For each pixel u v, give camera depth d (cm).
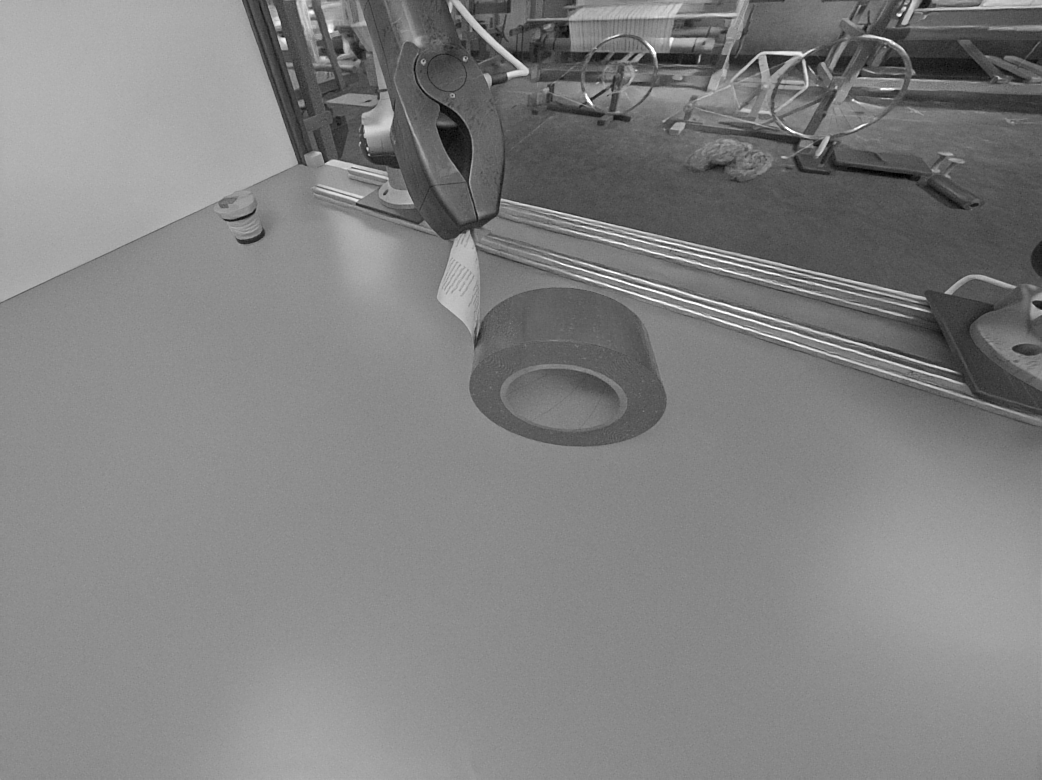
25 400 36.7
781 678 19.1
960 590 21.2
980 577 21.6
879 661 19.3
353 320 42.1
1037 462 25.9
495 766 17.7
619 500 26.0
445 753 18.1
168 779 18.1
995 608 20.5
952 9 244.9
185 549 25.6
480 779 17.4
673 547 23.7
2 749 19.2
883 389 31.0
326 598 23.0
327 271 49.8
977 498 24.6
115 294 49.3
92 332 43.8
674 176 242.1
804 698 18.6
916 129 272.1
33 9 44.6
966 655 19.3
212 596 23.5
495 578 23.2
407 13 24.8
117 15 50.9
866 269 160.5
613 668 19.8
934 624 20.2
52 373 39.2
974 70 375.3
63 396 36.7
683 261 45.0
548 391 30.1
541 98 388.9
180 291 48.7
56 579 24.8
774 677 19.2
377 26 26.0
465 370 35.6
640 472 27.3
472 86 24.0
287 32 198.6
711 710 18.5
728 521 24.6
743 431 29.1
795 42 437.2
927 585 21.5
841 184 218.3
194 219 64.7
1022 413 27.8
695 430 29.5
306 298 45.7
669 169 250.7
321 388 35.2
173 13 55.9
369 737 18.6
